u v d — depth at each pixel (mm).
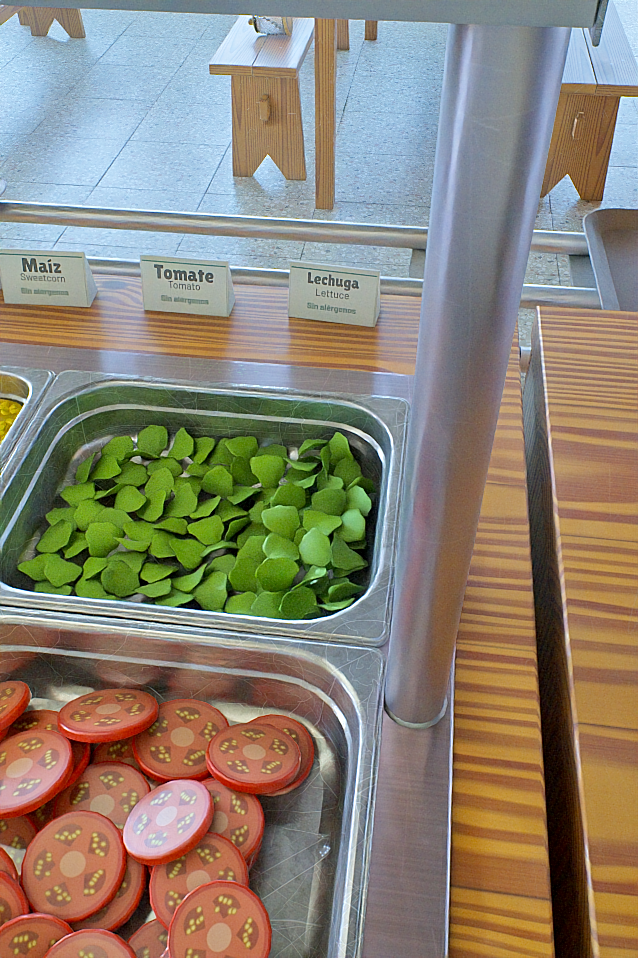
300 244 2762
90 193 3025
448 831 484
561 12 230
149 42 4168
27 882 495
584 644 580
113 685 606
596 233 1125
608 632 587
